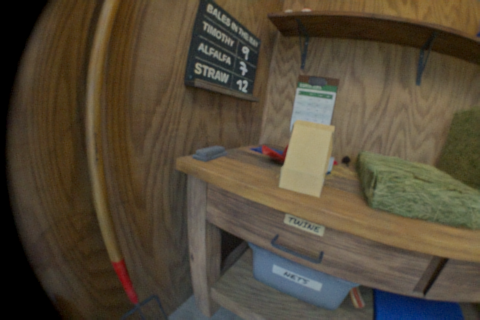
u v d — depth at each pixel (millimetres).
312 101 919
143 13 324
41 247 159
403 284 329
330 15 644
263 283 680
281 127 1009
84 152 286
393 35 666
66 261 223
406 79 748
